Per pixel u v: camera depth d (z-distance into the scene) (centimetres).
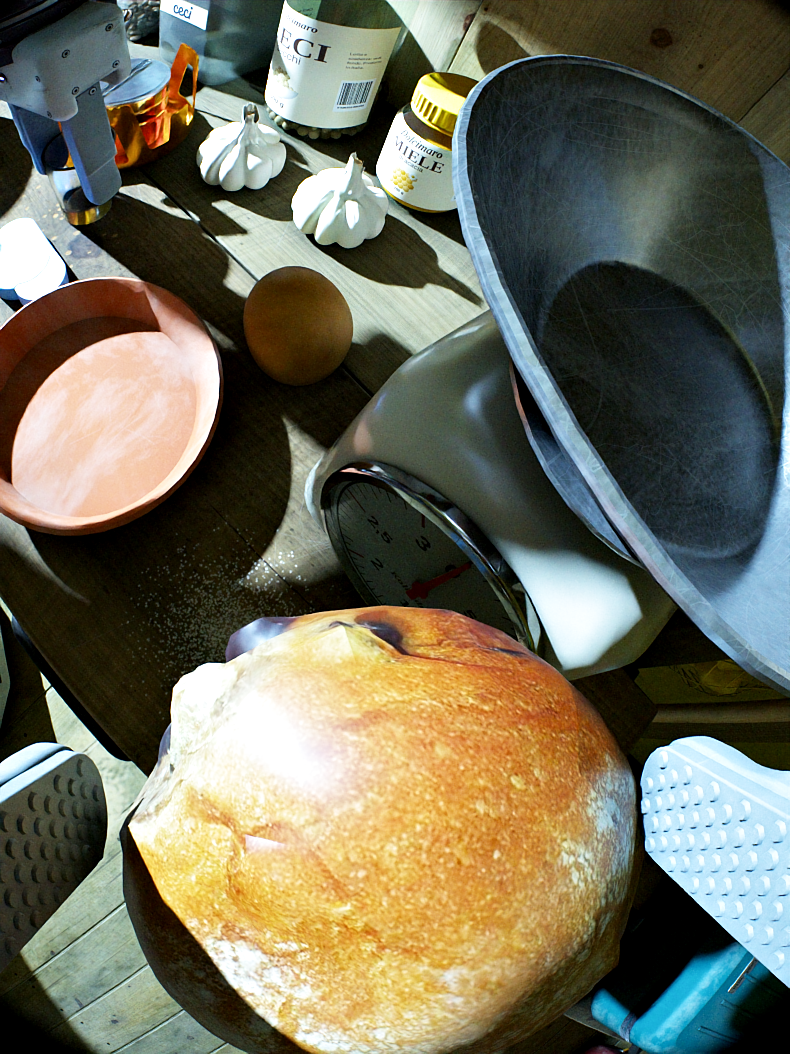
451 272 36.8
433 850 6.2
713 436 17.2
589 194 15.7
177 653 26.3
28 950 75.5
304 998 5.7
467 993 5.4
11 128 31.3
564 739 8.0
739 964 48.6
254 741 7.2
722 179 16.0
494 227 11.1
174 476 26.4
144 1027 76.6
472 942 5.7
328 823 6.4
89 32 15.2
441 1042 5.3
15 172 30.5
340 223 32.6
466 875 6.1
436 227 37.7
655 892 70.5
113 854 90.5
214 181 33.1
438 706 7.6
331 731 7.2
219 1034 5.8
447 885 6.0
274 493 29.7
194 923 6.4
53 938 79.0
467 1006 5.4
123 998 78.4
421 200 35.8
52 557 25.7
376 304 34.5
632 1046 55.1
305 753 7.0
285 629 9.9
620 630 18.3
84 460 26.9
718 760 7.1
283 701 7.5
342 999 5.6
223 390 30.5
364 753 6.9
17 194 30.1
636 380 16.8
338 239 33.8
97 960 80.4
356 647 8.4
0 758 89.2
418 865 6.1
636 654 19.0
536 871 6.3
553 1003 6.1
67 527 23.9
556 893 6.3
